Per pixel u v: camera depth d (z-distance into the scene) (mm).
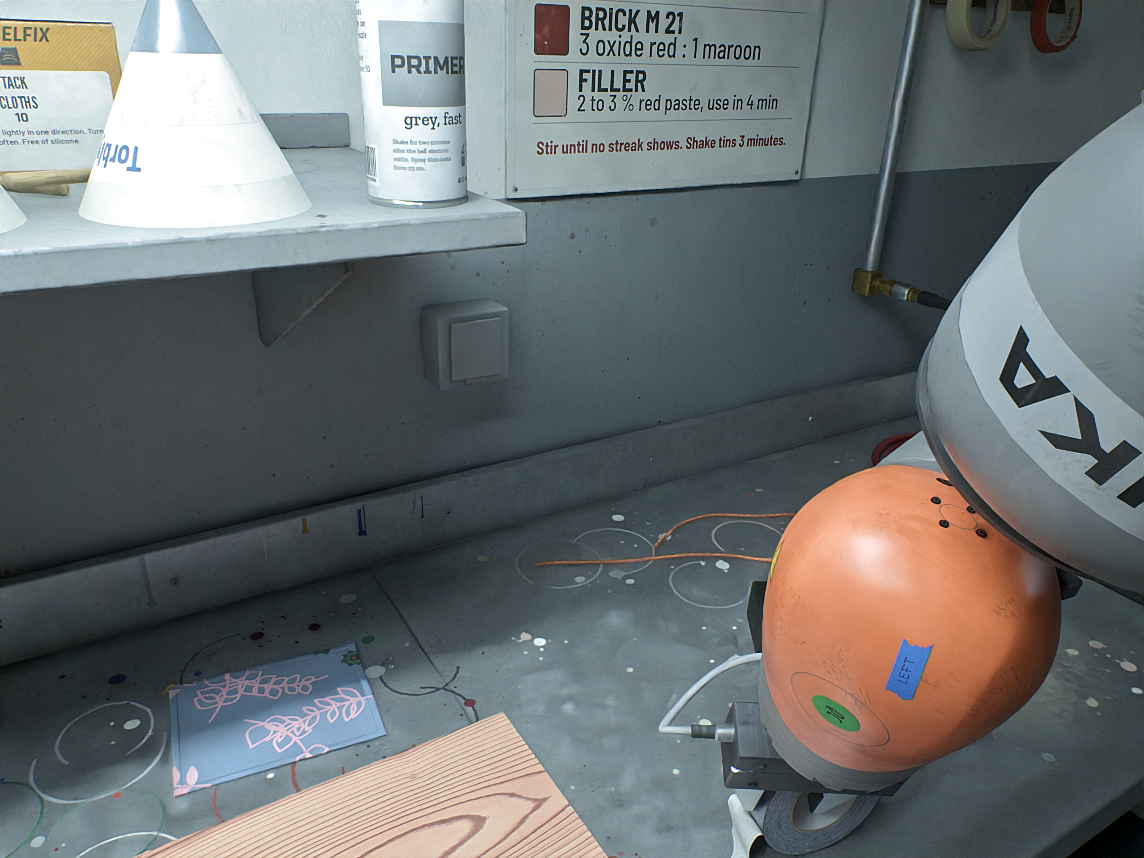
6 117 564
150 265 432
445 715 765
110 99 587
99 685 786
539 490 1067
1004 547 350
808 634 365
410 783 690
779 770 521
